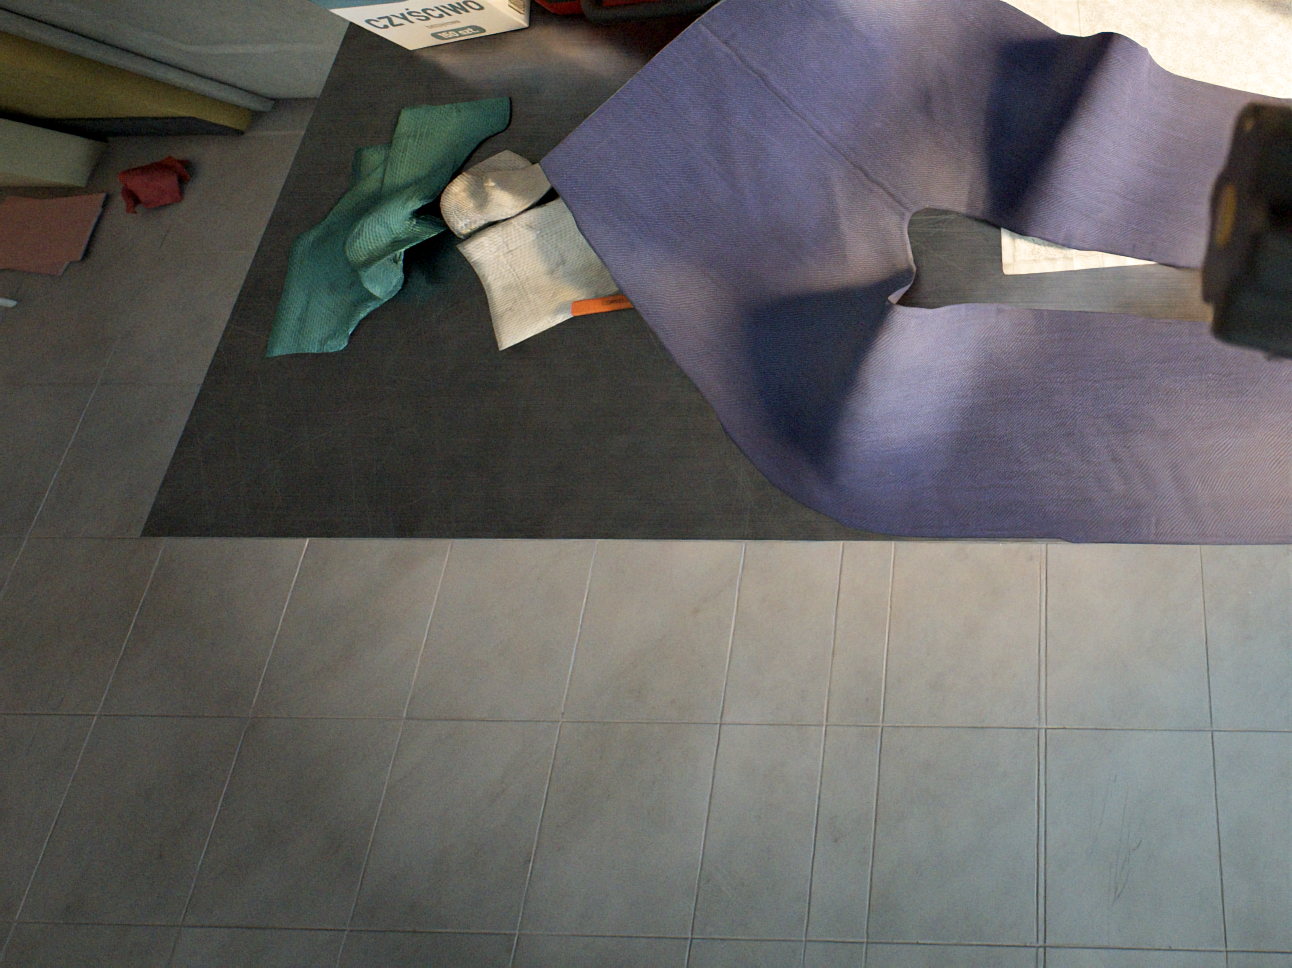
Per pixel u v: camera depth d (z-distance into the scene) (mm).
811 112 501
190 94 1409
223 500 453
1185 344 464
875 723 1097
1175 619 1131
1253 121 122
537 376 474
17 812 1093
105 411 1304
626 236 466
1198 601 1139
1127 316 472
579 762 1091
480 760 1096
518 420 464
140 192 1407
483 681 1133
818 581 1167
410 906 1037
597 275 495
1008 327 471
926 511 434
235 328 492
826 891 1026
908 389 427
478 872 1048
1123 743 1076
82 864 1067
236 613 1180
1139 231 488
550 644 1148
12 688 1152
